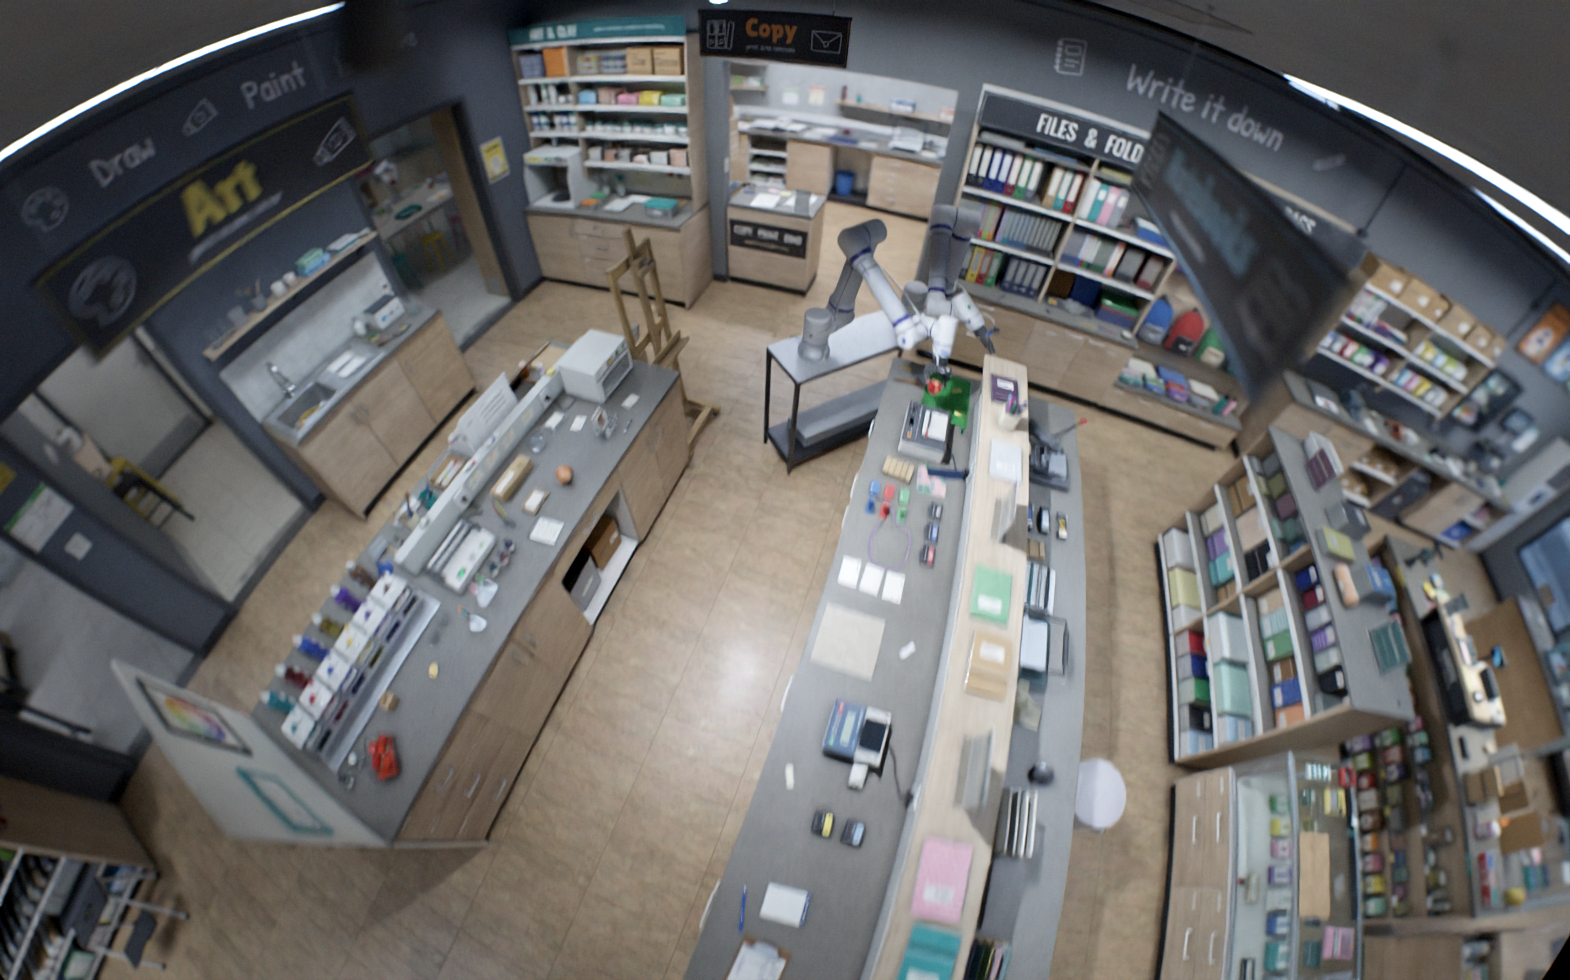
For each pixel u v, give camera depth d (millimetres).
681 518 3300
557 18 3364
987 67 2845
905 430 2486
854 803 1538
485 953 1659
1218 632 2267
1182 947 1483
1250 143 2410
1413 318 2468
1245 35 952
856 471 3601
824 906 1321
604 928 1817
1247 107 2258
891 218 6376
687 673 2664
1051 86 2774
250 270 2201
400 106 2758
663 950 1777
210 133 1645
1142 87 2513
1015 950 1197
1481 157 541
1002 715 1405
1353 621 1465
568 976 1651
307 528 3052
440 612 1888
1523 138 257
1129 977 1585
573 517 2226
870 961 1169
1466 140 509
